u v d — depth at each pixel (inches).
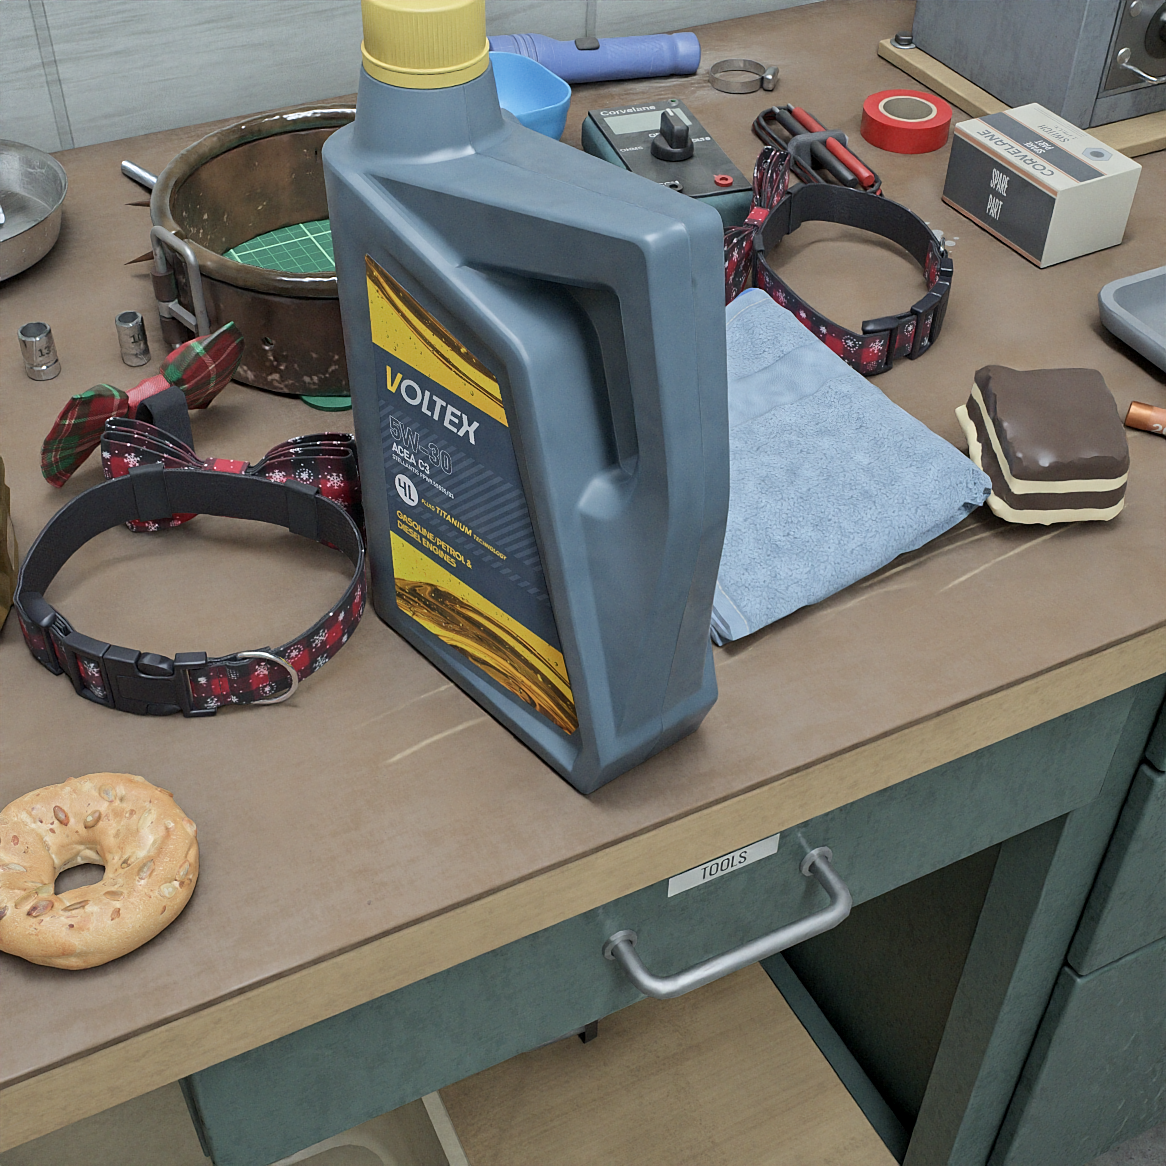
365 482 26.88
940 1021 48.44
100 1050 22.54
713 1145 50.87
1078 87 42.25
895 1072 52.37
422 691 27.70
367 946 24.09
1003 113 40.24
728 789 26.15
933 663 28.45
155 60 42.30
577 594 23.45
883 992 51.40
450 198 21.75
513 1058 53.07
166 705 26.92
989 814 32.81
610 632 23.73
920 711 27.56
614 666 24.04
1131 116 43.91
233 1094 26.25
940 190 41.70
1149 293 36.83
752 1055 53.32
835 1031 55.00
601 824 25.55
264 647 26.79
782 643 28.77
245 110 44.35
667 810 25.79
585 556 23.29
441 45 21.92
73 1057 22.36
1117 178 38.05
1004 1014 41.88
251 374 34.03
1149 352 34.94
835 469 30.48
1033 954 40.28
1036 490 30.11
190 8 41.89
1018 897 39.31
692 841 26.49
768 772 26.45
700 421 21.06
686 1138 51.03
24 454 32.54
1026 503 30.29
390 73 22.20
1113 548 30.93
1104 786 36.13
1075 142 39.10
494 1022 28.72
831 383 32.43
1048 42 42.24
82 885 24.47
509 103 43.77
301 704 27.42
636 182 21.04
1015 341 36.36
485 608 25.89
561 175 21.60
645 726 25.17
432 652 27.88
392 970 24.71
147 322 36.31
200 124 43.78
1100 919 39.45
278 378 33.82
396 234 22.58
